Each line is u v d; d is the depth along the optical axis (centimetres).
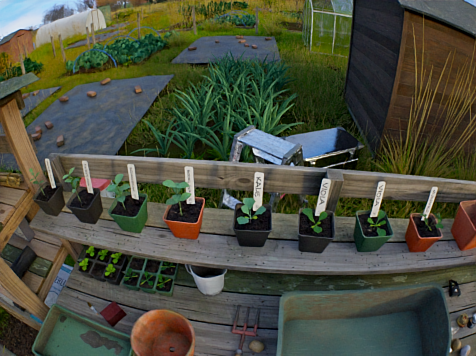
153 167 79.4
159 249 67.8
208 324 82.0
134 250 67.3
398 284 88.0
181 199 65.0
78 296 86.6
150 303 87.7
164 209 79.2
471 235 54.2
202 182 80.5
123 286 92.5
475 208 62.2
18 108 69.6
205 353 73.6
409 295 71.6
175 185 62.7
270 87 340.5
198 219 65.3
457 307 72.6
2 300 106.0
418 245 59.6
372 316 78.7
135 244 68.9
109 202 81.5
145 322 70.5
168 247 68.4
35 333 134.8
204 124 286.4
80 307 83.0
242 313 85.4
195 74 528.8
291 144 182.0
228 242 69.7
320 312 78.4
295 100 410.1
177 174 79.8
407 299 73.0
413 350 64.3
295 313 79.4
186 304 88.1
